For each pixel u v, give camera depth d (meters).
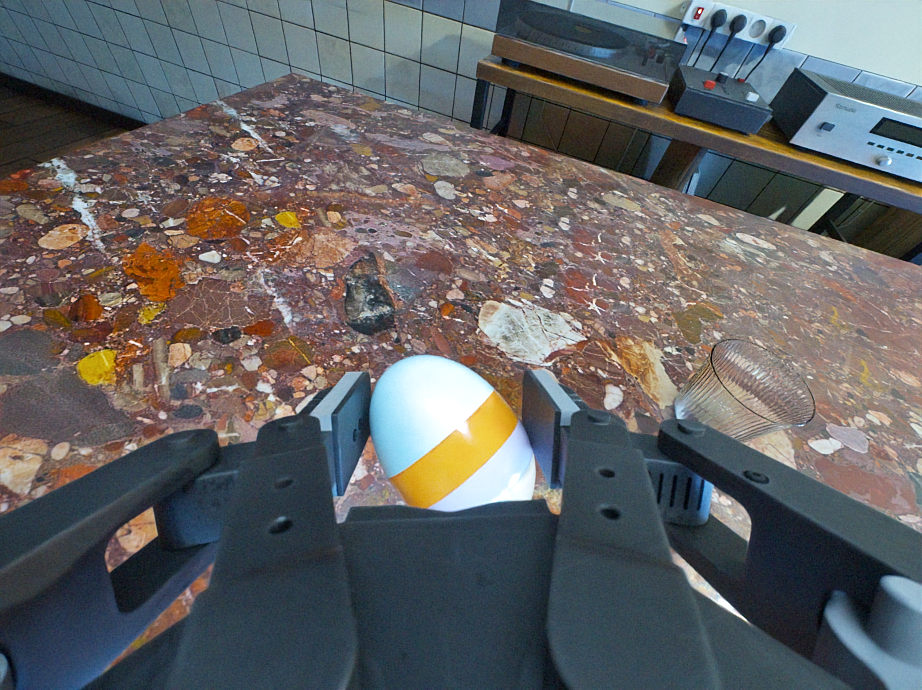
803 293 0.571
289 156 0.576
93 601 0.051
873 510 0.053
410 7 1.251
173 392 0.305
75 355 0.311
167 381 0.310
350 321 0.384
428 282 0.443
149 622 0.059
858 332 0.528
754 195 1.308
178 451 0.067
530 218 0.578
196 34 1.566
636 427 0.359
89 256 0.382
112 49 1.754
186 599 0.224
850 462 0.376
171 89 1.805
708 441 0.073
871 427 0.412
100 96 1.987
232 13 1.456
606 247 0.561
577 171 0.721
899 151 0.791
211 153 0.544
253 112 0.651
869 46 0.979
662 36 1.097
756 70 1.082
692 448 0.070
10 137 1.862
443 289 0.440
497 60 0.921
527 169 0.689
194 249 0.413
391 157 0.630
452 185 0.603
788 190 1.264
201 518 0.068
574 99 0.875
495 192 0.612
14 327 0.318
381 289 0.422
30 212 0.407
